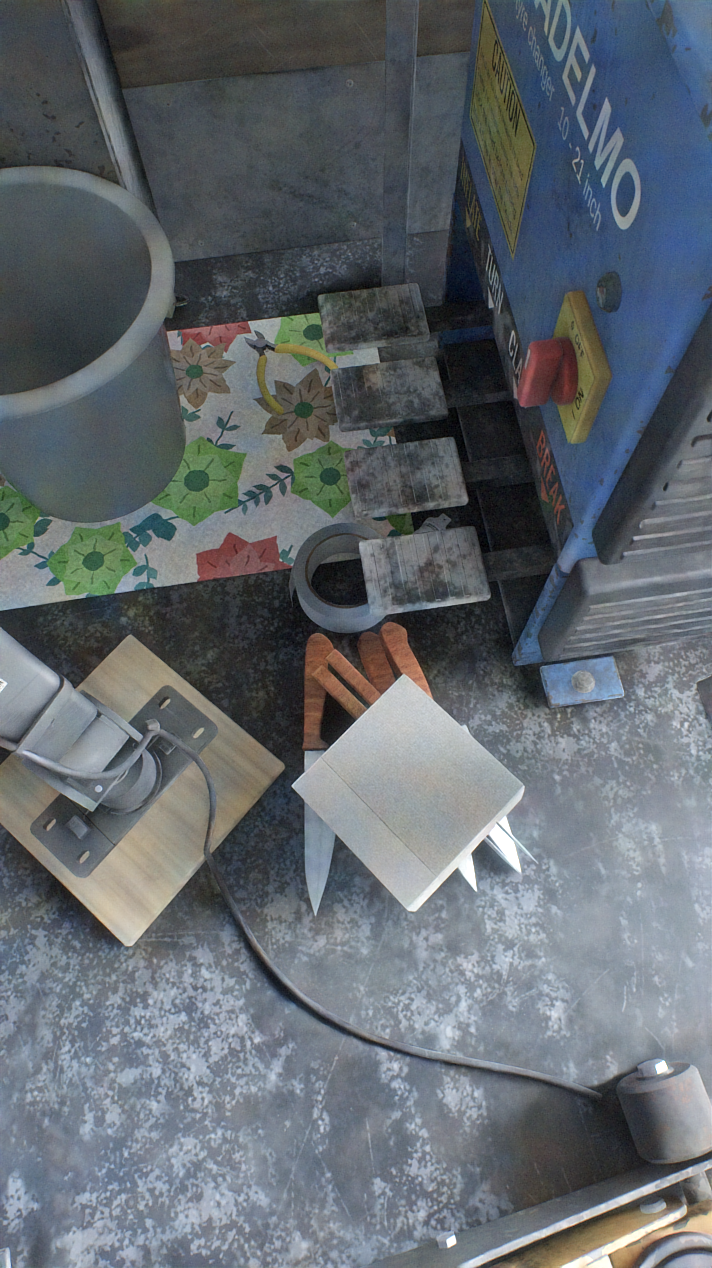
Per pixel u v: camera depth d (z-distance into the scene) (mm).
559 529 615
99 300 885
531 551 753
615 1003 734
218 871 758
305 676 836
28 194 774
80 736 665
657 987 739
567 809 801
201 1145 693
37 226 805
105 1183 683
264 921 762
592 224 468
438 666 858
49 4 684
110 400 732
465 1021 729
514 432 935
